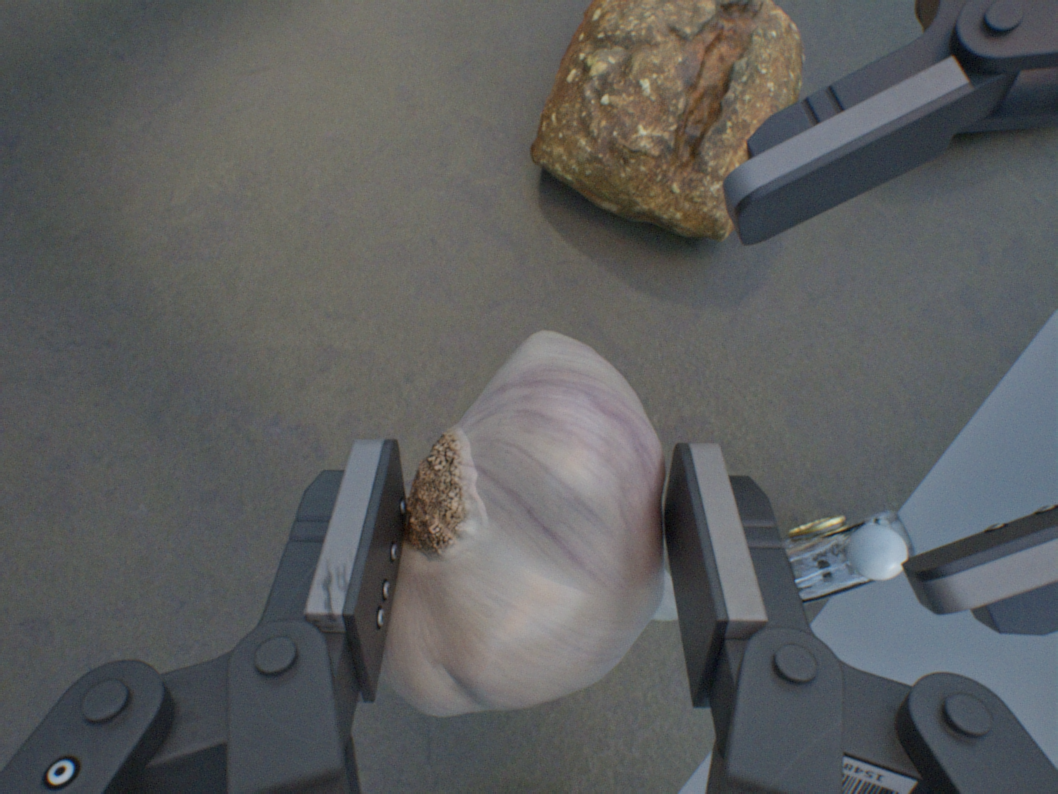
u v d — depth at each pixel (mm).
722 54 418
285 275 448
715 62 418
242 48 484
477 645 117
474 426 128
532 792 388
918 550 440
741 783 81
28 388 418
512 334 451
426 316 449
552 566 120
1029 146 518
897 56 121
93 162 455
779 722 86
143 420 419
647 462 123
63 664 384
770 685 90
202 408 423
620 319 459
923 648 426
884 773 88
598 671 124
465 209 469
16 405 415
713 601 101
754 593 102
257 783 81
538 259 464
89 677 90
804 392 457
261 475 417
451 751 390
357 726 389
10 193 446
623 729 400
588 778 392
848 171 124
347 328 443
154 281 440
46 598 391
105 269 439
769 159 121
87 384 421
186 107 470
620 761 396
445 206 468
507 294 457
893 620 428
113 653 387
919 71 119
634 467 120
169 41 481
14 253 437
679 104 405
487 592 120
